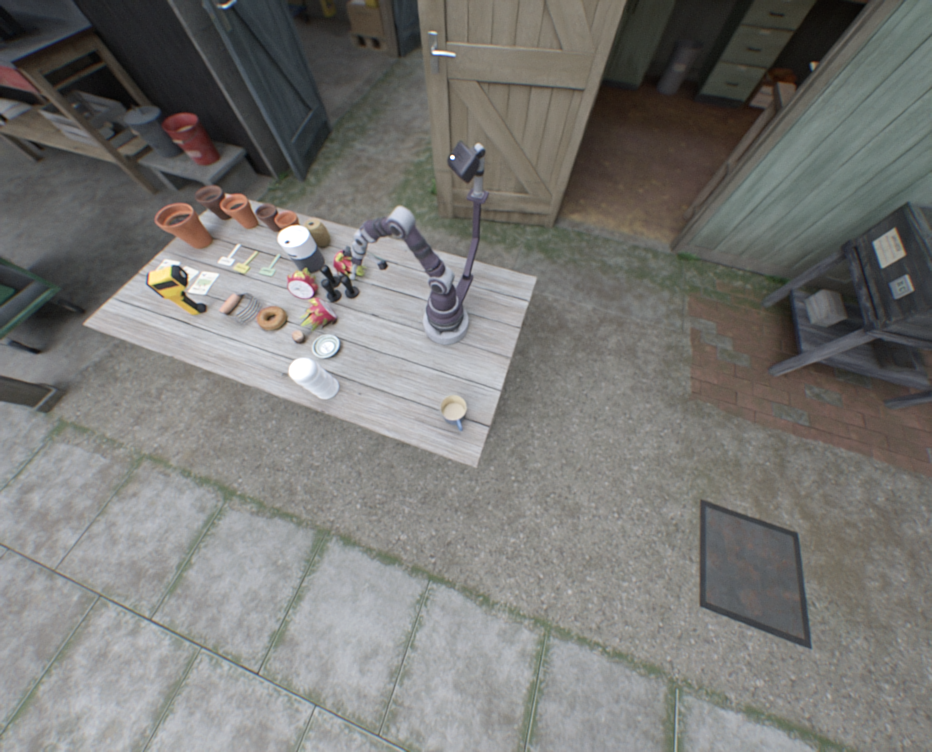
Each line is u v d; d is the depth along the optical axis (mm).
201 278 1152
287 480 1570
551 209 2245
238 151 2403
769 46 2773
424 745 1163
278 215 1195
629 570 1420
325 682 1236
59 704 1199
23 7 1997
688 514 1527
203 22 1836
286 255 1215
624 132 3027
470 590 1376
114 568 1395
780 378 1866
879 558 1455
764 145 1598
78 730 1169
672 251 2300
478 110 1727
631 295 2130
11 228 2329
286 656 1270
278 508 1511
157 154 2371
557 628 1322
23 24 1935
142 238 2302
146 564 1404
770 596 1382
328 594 1363
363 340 1048
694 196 2610
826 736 1188
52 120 2288
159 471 1579
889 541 1487
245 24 1900
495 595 1370
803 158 1605
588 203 2551
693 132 3045
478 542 1461
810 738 1185
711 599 1374
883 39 1205
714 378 1859
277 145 2531
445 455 884
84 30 1928
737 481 1599
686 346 1954
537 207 2246
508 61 1518
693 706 1222
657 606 1362
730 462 1641
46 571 1386
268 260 1201
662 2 2757
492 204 2269
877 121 1408
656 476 1604
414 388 974
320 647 1284
